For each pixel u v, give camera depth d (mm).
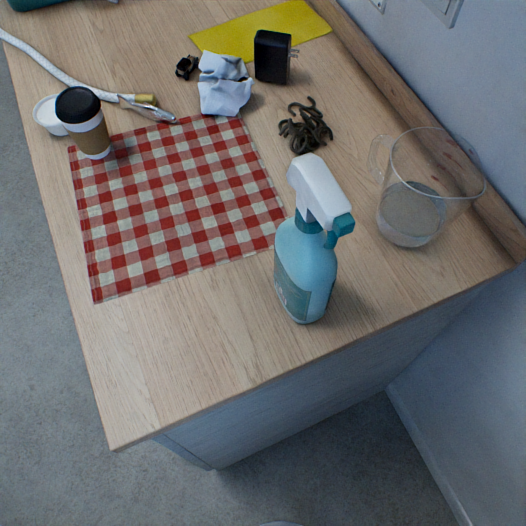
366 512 1306
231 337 612
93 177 731
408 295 646
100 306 628
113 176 733
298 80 848
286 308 616
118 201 710
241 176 738
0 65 2158
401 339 847
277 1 962
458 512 1268
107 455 1362
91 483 1325
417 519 1299
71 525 1272
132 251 669
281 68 804
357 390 1187
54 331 1542
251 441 1120
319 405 1109
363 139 782
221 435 866
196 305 632
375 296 644
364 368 939
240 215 703
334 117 805
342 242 685
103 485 1323
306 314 584
